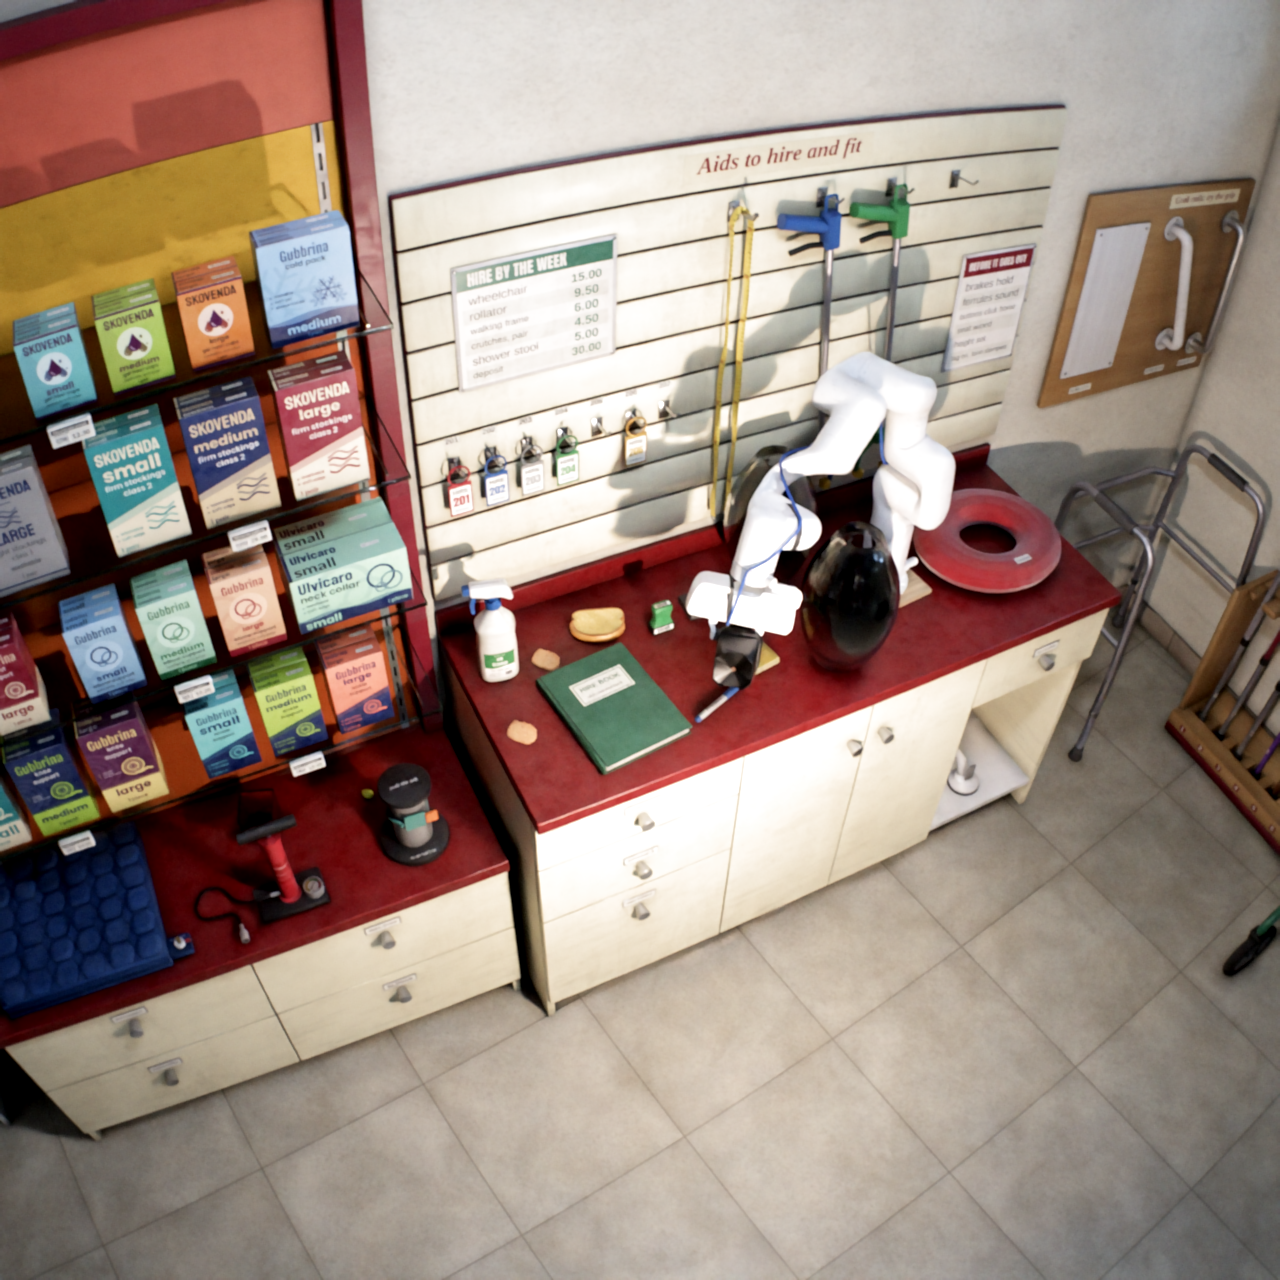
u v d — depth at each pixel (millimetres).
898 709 2563
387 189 1801
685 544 2687
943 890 3111
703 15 1833
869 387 2138
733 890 2766
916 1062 2752
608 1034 2790
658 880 2566
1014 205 2433
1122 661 3742
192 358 1559
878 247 2344
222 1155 2491
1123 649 3113
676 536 2671
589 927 2566
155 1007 2204
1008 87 2224
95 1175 2412
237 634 1927
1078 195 2530
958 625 2591
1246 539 3315
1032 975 2925
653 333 2235
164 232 1638
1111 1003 2862
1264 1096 2650
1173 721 3491
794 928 3020
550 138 1874
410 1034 2760
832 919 3042
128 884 2238
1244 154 2694
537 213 1940
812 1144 2599
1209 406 3289
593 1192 2500
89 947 2126
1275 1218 2408
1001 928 3027
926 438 2340
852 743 2543
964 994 2887
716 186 2067
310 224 1548
